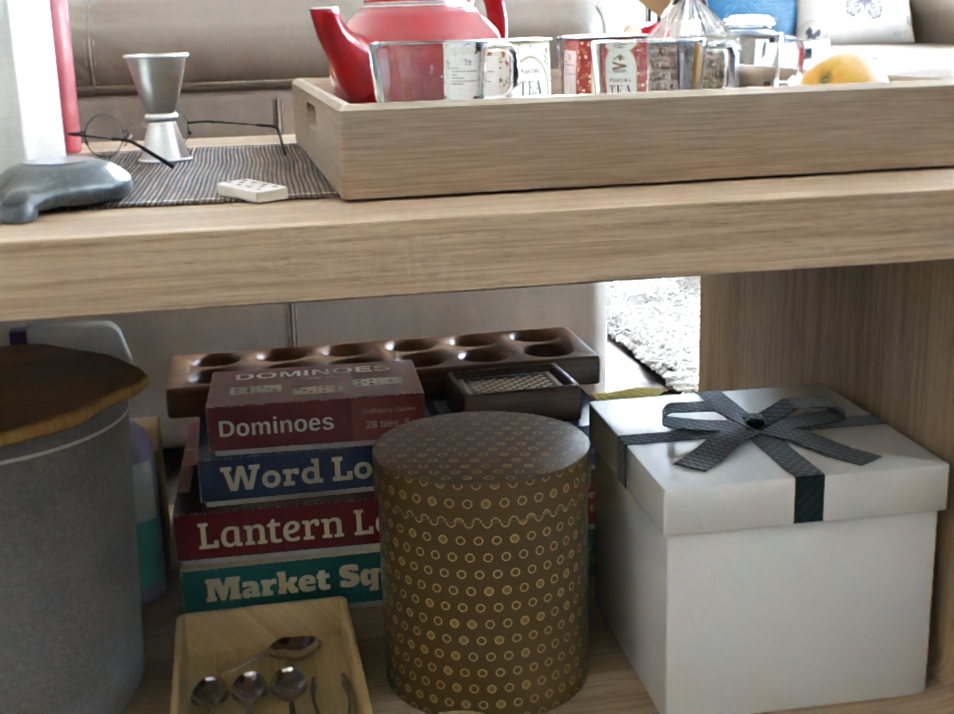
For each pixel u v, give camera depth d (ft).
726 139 2.687
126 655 3.102
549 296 5.238
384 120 2.526
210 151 3.652
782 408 3.204
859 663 3.040
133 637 3.144
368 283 2.353
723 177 2.707
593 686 3.173
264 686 3.135
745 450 3.059
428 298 5.141
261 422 3.469
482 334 4.357
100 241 2.246
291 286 2.328
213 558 3.516
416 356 4.128
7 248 2.220
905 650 3.052
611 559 3.402
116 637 3.046
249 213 2.456
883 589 2.998
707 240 2.454
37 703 2.896
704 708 3.000
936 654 3.128
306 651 3.328
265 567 3.534
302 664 3.284
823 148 2.738
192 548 3.498
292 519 3.524
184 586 3.503
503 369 3.878
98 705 3.016
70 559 2.877
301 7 4.783
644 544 3.065
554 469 2.923
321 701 3.102
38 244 2.228
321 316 5.078
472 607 2.944
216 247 2.285
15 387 2.984
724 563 2.909
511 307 5.219
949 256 2.557
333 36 3.259
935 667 3.118
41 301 2.253
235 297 2.315
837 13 12.752
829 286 3.572
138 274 2.272
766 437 3.136
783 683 3.019
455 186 2.590
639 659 3.186
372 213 2.409
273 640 3.384
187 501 3.564
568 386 3.673
